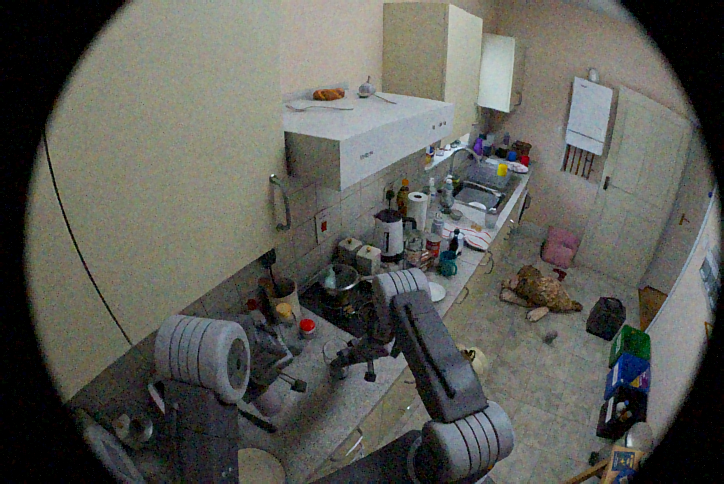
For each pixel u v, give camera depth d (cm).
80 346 36.2
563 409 171.1
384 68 134.4
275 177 68.0
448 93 128.2
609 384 172.0
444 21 106.5
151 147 41.6
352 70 120.0
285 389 101.1
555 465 136.4
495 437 33.4
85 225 34.5
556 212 314.5
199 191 53.7
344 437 87.4
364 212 167.8
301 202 125.5
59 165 26.8
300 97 103.5
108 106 31.2
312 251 142.7
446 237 177.0
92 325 38.7
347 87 121.0
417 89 131.4
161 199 47.0
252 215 67.4
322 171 67.0
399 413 154.9
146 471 61.8
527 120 286.4
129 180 40.0
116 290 42.9
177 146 46.0
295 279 139.2
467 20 118.9
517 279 256.2
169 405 23.5
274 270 125.8
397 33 120.8
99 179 34.7
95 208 35.5
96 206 35.6
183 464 21.2
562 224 316.0
